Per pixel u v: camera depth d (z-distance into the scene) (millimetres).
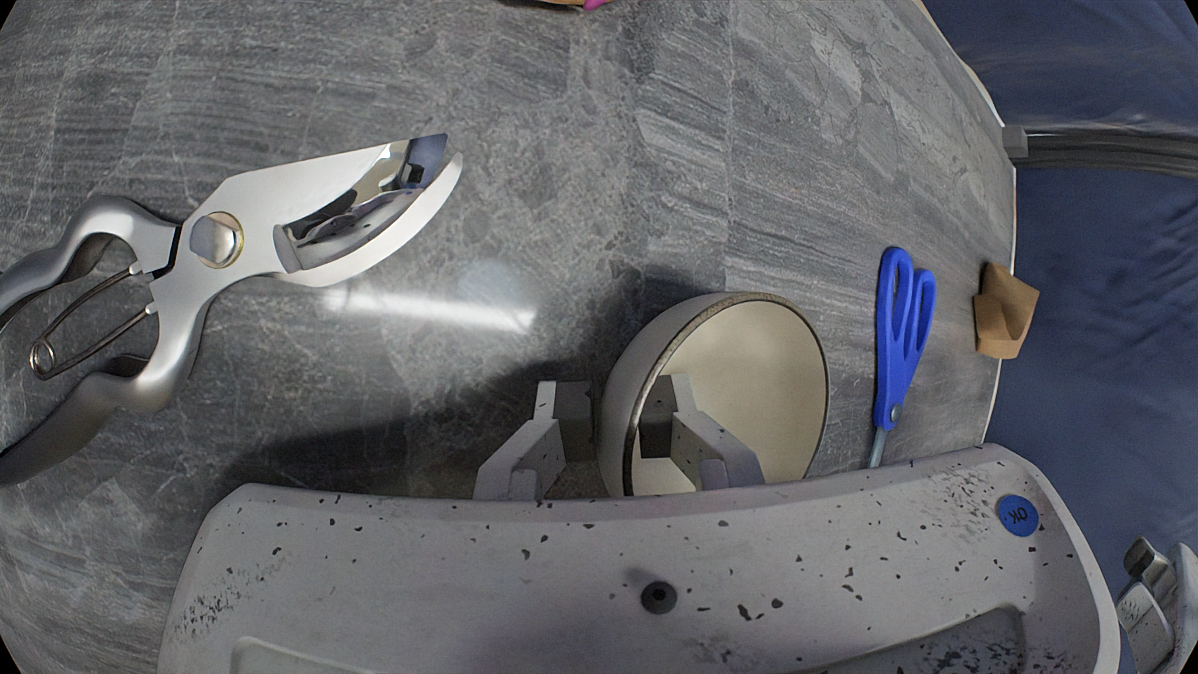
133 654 81
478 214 131
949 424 332
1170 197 194
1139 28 101
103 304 80
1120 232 266
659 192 158
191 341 86
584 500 85
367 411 124
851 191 212
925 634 53
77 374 76
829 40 193
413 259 125
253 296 104
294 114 101
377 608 65
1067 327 329
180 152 86
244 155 97
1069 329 326
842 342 223
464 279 132
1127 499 229
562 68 135
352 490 124
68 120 61
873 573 64
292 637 58
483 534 78
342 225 101
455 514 82
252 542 73
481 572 72
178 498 96
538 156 137
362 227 104
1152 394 223
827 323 214
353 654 57
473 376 138
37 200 59
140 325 87
